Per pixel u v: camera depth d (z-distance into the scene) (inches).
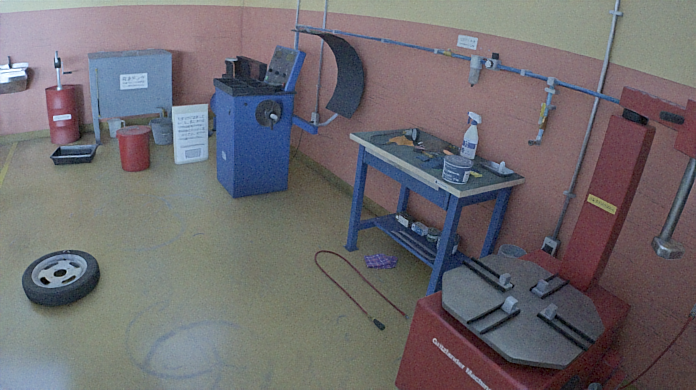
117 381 63.40
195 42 190.96
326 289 94.45
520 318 47.43
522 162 83.49
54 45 154.97
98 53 163.44
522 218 85.71
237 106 118.55
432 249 100.49
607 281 70.16
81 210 113.80
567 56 69.90
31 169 136.30
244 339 77.36
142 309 80.73
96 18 160.45
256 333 79.24
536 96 77.66
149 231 108.17
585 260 56.71
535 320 47.21
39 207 112.17
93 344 69.75
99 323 74.93
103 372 64.47
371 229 122.35
